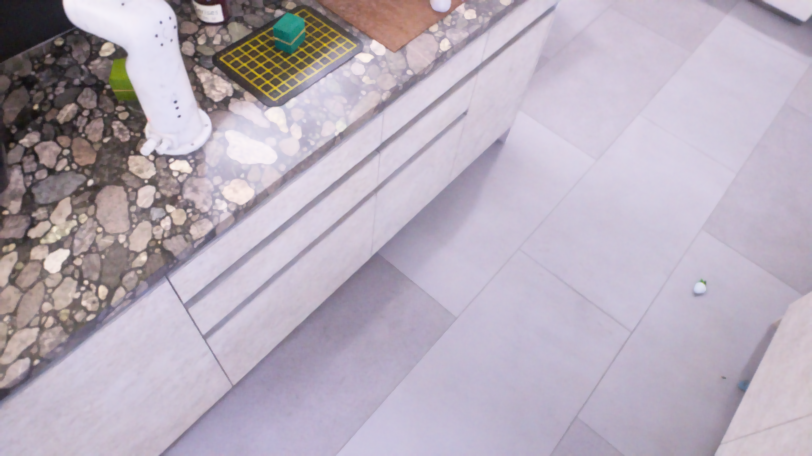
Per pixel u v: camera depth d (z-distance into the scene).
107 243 0.970
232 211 1.028
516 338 1.907
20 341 0.867
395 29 1.339
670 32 2.903
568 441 1.738
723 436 1.791
